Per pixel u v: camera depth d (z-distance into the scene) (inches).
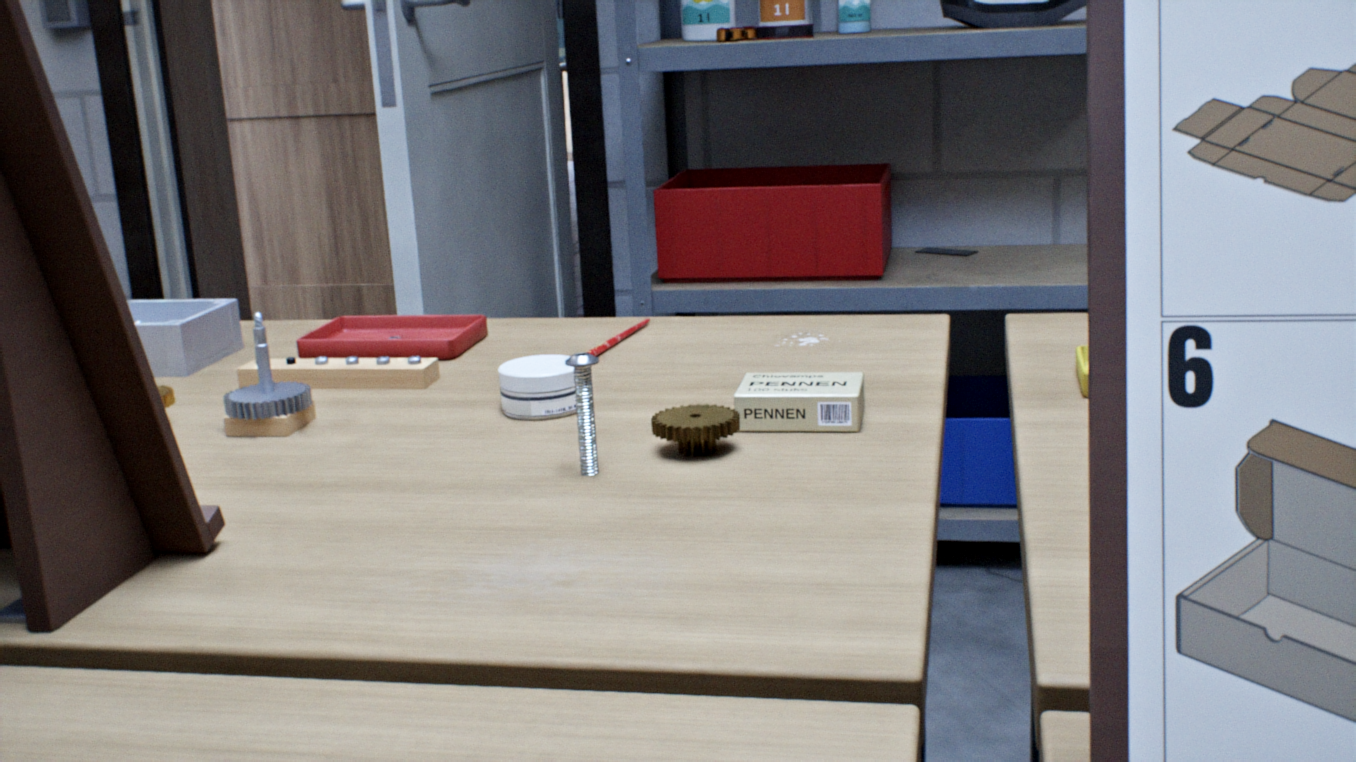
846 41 95.05
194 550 26.69
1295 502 15.57
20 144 22.49
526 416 34.32
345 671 22.51
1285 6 15.85
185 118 141.50
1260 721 15.52
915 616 22.67
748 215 101.05
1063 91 108.16
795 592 23.81
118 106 122.26
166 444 25.39
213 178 146.69
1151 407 15.91
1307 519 15.54
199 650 22.95
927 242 112.94
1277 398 15.66
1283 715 15.48
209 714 20.70
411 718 20.27
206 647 22.95
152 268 125.58
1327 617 15.45
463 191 91.12
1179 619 15.74
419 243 82.15
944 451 102.74
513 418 34.63
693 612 23.25
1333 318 15.59
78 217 23.05
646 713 20.06
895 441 31.35
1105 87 16.21
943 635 94.79
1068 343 38.87
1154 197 16.02
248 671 22.85
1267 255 15.76
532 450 32.08
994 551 108.20
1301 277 15.68
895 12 108.99
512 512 28.25
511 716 20.18
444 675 22.19
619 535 26.74
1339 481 15.49
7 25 21.39
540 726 19.85
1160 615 15.78
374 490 29.97
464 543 26.75
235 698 21.14
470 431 33.76
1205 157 15.94
